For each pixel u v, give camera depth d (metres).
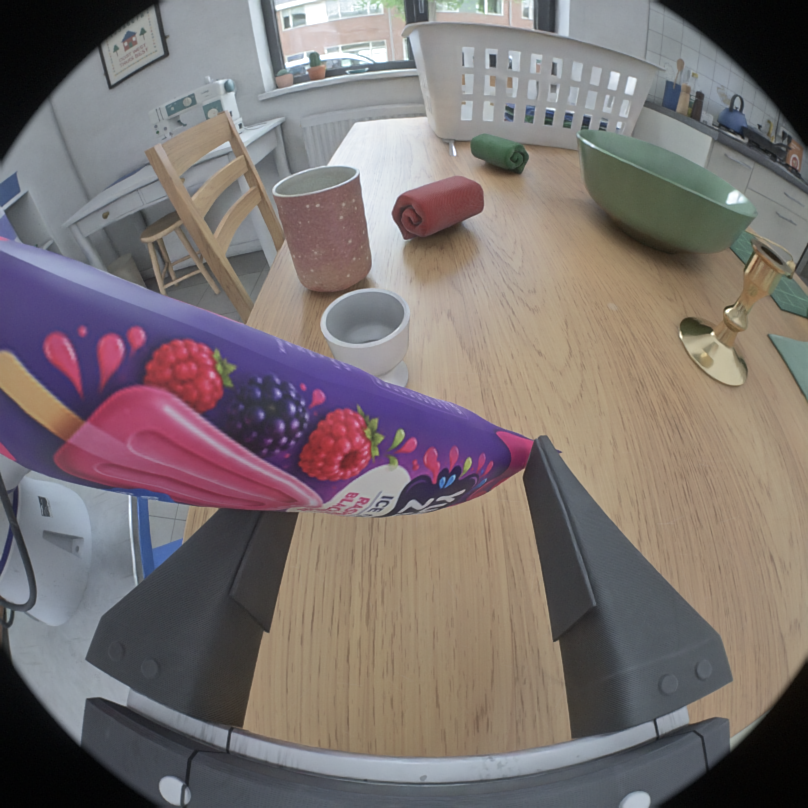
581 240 0.332
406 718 0.118
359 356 0.180
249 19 0.738
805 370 0.210
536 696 0.119
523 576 0.156
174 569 0.060
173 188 0.449
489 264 0.304
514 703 0.118
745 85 0.648
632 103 0.450
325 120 1.181
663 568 0.146
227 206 1.568
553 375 0.226
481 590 0.154
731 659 0.102
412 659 0.136
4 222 0.108
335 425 0.057
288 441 0.051
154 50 0.705
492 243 0.327
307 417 0.053
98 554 0.276
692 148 0.837
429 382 0.228
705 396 0.207
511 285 0.284
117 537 0.290
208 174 0.993
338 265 0.258
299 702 0.123
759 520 0.146
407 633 0.144
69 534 0.253
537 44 0.377
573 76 0.609
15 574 0.166
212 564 0.063
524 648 0.134
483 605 0.149
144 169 1.123
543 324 0.255
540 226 0.350
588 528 0.073
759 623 0.108
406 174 0.466
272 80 1.115
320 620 0.148
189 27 0.676
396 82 1.111
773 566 0.126
